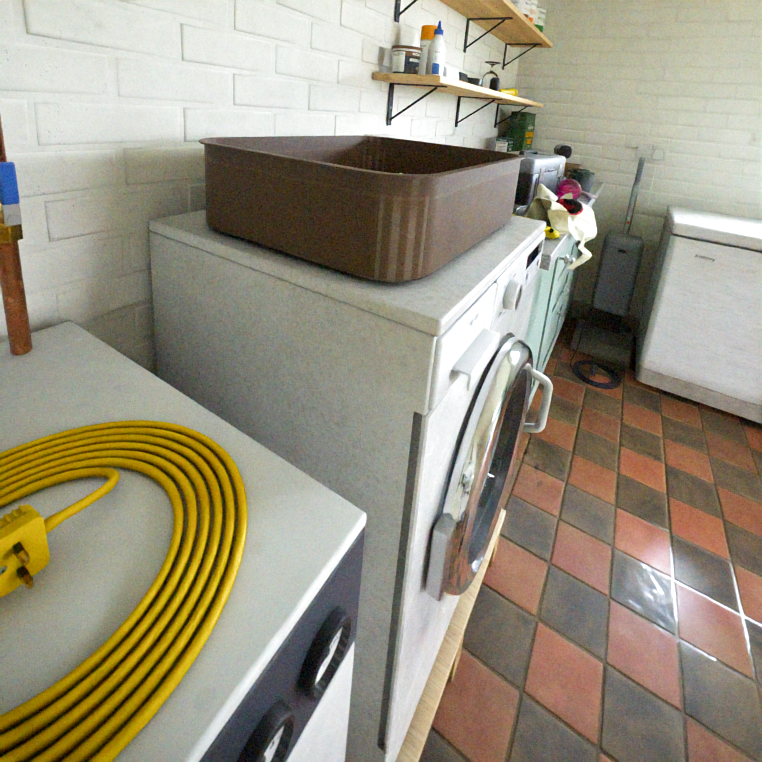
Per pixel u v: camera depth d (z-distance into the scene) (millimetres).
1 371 521
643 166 2150
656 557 1219
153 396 501
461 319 521
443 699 885
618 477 1489
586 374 2088
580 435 1674
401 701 635
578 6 2392
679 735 863
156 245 721
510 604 1070
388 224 511
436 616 741
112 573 316
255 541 348
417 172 1084
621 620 1055
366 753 652
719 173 2188
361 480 559
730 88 2109
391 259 521
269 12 900
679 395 1916
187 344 723
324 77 1091
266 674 283
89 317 701
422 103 1591
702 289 1803
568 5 2418
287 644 300
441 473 583
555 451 1581
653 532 1294
